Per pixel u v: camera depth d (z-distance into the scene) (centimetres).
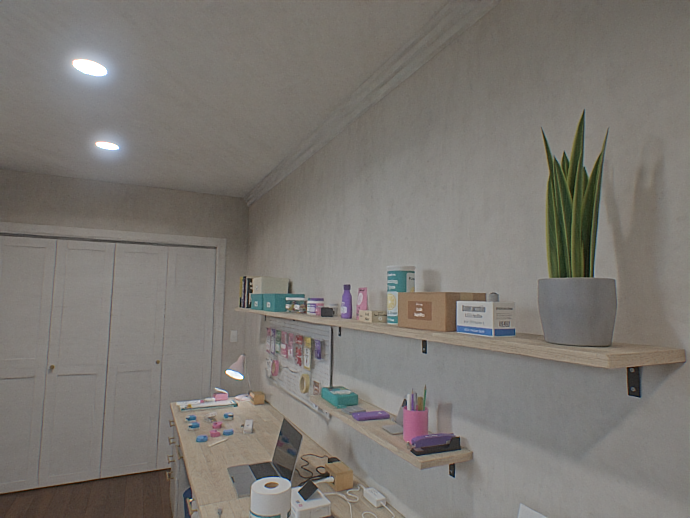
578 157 90.2
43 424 346.9
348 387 209.6
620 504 90.9
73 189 365.7
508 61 126.6
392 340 175.8
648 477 86.3
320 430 237.8
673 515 82.0
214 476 194.2
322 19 153.5
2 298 341.9
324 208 250.6
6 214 343.5
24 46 173.1
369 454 187.6
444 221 149.5
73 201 365.0
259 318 371.8
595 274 98.7
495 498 121.9
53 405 350.9
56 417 351.8
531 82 118.5
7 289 343.7
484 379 128.3
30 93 213.7
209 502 169.6
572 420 101.9
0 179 343.5
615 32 97.6
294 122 244.0
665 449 83.8
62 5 148.2
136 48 173.3
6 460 335.3
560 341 85.2
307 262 271.4
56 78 198.4
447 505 140.0
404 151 175.5
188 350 401.3
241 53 175.7
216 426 264.6
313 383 236.1
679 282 83.2
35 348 349.0
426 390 153.5
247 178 360.8
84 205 368.4
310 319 195.4
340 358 219.7
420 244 161.7
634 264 91.0
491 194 129.9
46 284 355.0
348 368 210.8
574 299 82.9
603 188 98.1
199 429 262.4
